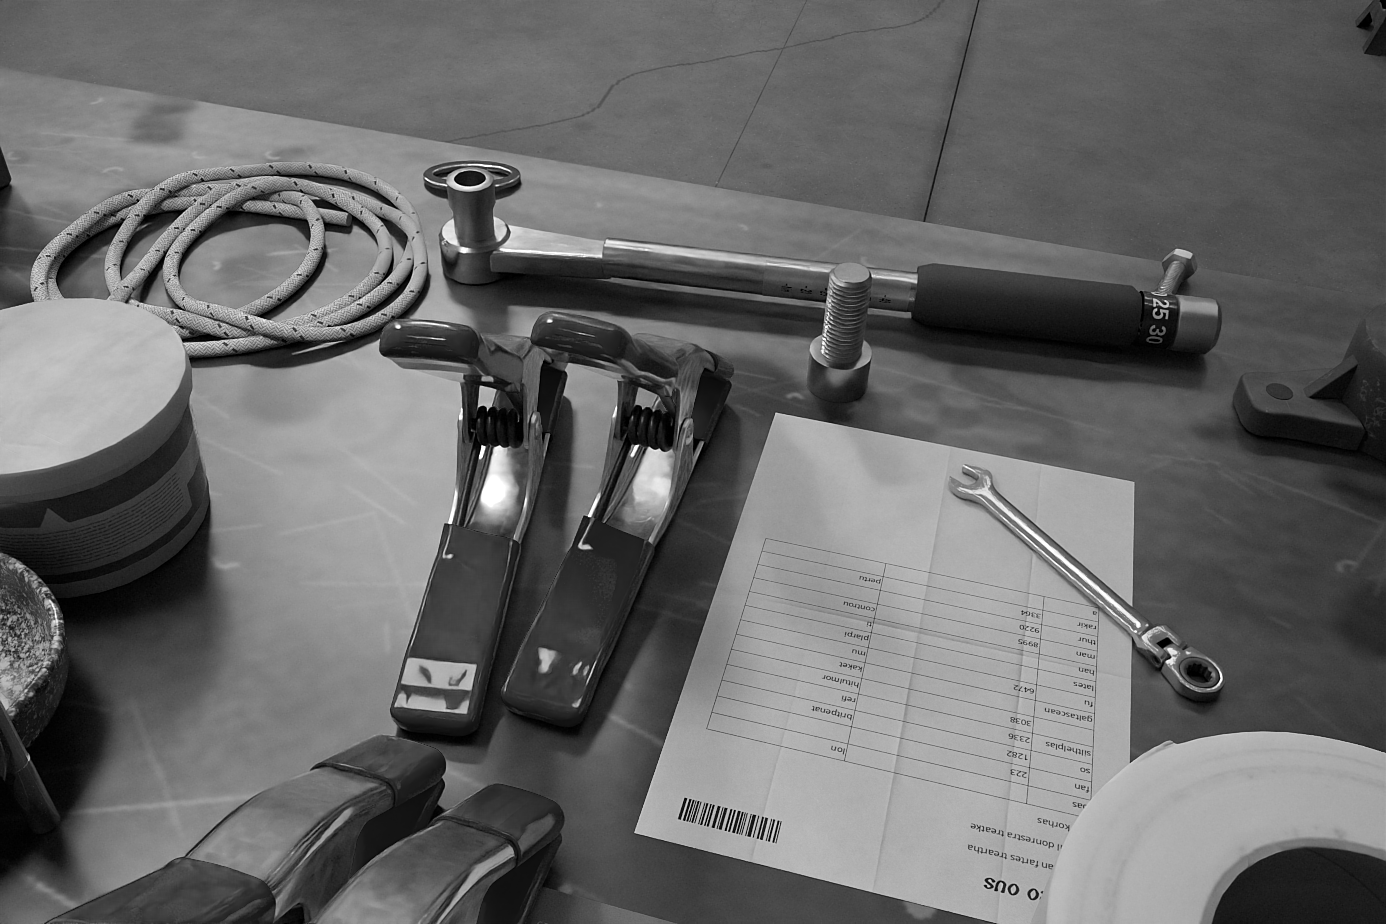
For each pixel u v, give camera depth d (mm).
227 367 644
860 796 476
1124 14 3202
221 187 737
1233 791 356
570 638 506
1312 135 2778
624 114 2732
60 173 770
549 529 570
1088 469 613
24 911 432
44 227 728
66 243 698
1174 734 502
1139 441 629
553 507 581
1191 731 504
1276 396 632
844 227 759
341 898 344
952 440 624
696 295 704
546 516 576
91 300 553
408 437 611
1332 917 363
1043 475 608
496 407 612
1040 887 452
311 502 577
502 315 684
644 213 762
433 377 644
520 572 551
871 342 679
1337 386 627
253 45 2901
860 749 491
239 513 570
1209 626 543
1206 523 589
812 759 487
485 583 523
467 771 478
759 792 476
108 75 2772
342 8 3059
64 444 487
